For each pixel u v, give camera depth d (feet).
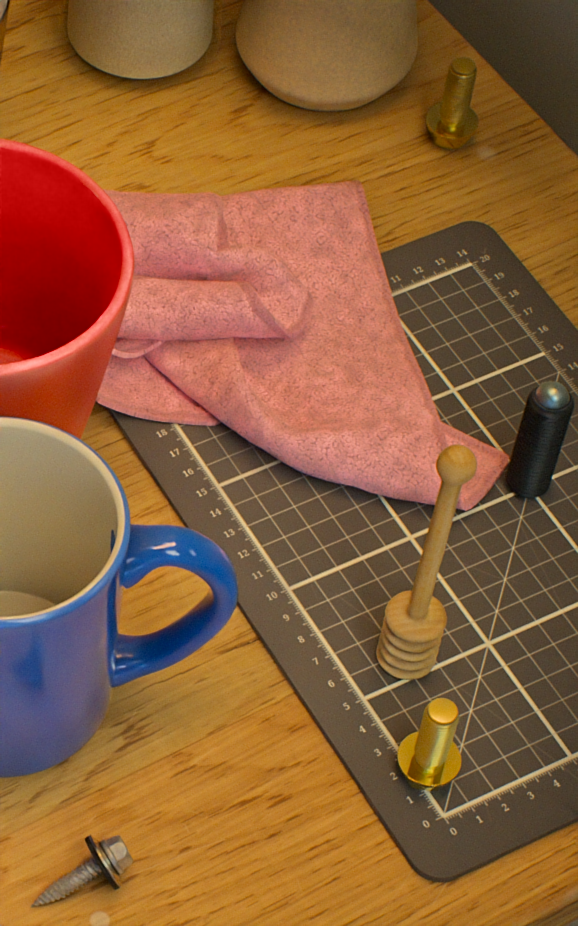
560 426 2.655
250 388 2.837
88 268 2.687
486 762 2.560
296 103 3.127
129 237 2.585
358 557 2.715
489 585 2.694
